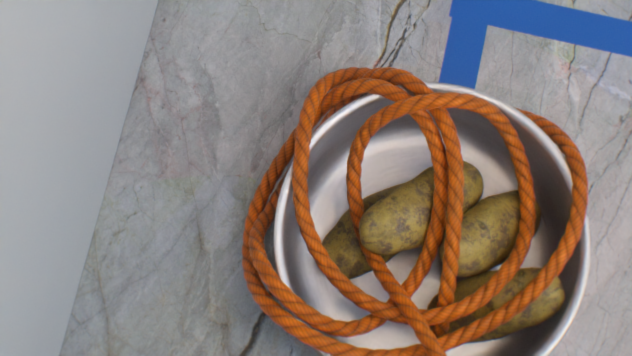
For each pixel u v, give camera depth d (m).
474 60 0.997
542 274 0.859
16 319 0.782
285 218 0.883
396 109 0.879
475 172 0.916
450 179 0.871
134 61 0.971
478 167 0.966
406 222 0.882
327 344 0.846
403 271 0.945
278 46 1.002
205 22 1.008
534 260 0.946
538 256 0.946
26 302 0.798
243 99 0.991
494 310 0.871
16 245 0.740
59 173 0.807
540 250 0.947
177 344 0.941
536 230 0.927
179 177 0.975
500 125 0.894
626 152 0.977
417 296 0.940
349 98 0.941
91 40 0.812
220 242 0.961
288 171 0.888
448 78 0.993
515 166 0.905
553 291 0.869
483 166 0.966
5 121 0.659
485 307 0.883
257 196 0.932
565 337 0.940
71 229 0.882
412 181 0.900
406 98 0.887
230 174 0.975
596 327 0.942
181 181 0.974
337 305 0.939
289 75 0.996
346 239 0.920
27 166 0.724
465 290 0.892
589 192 0.969
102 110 0.894
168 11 1.011
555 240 0.940
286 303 0.854
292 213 0.945
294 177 0.881
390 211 0.882
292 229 0.946
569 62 0.996
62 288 0.897
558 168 0.890
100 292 0.952
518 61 0.997
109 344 0.942
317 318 0.854
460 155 0.874
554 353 0.937
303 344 0.940
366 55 1.000
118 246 0.961
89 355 0.940
